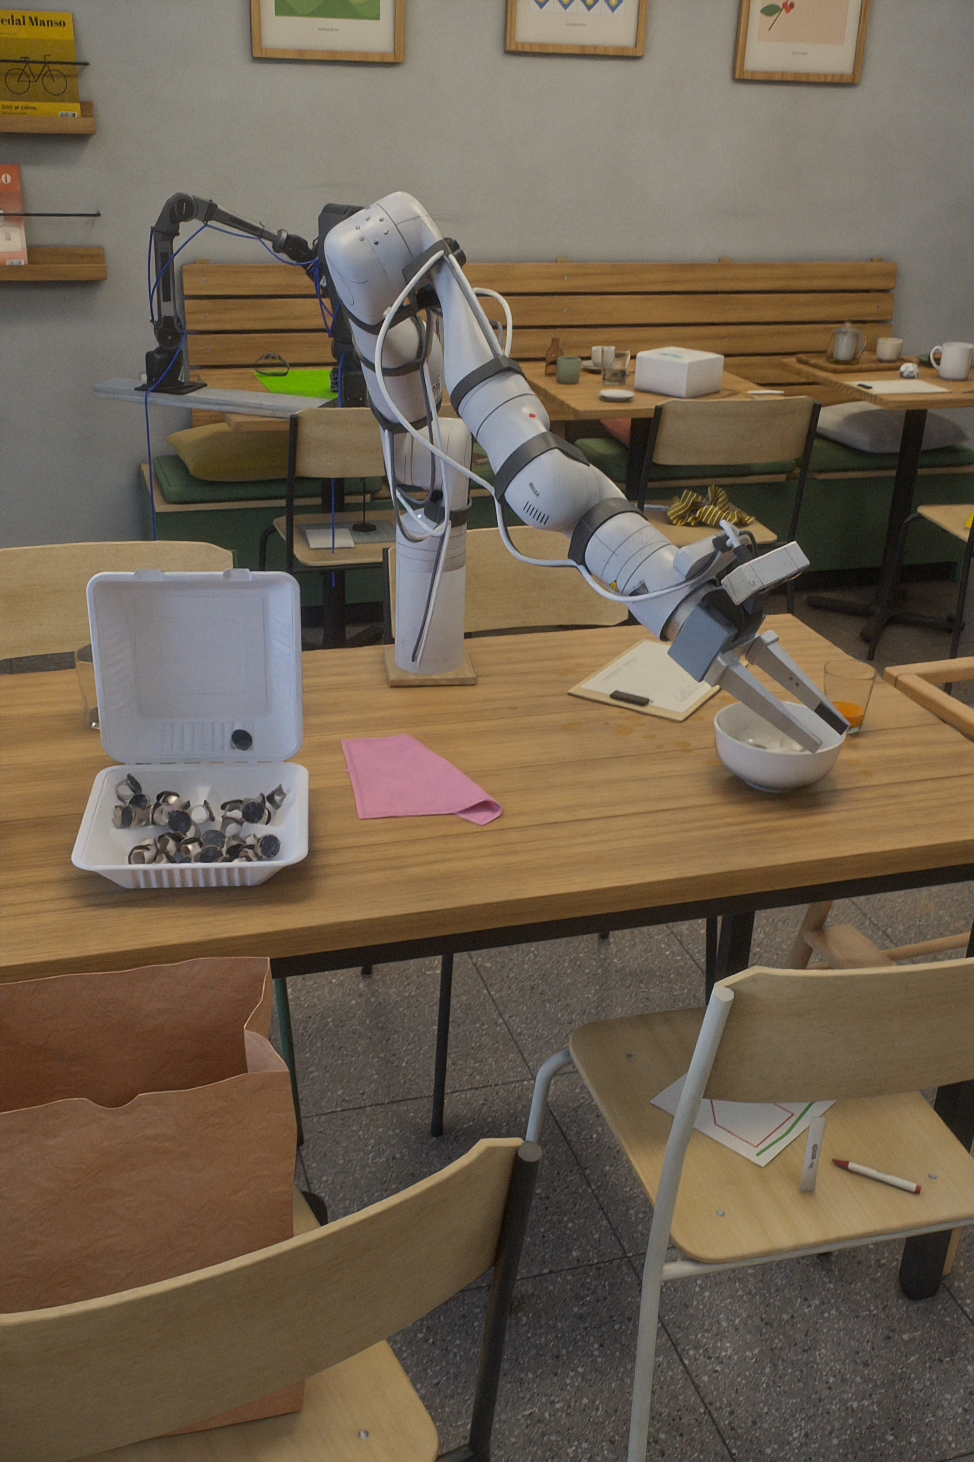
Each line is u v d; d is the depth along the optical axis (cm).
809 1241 140.3
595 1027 170.6
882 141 449.7
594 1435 171.8
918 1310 191.0
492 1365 113.3
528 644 204.8
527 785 164.1
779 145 440.6
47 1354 85.0
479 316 134.5
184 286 403.5
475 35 402.1
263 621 153.9
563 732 177.7
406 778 164.2
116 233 396.5
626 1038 168.8
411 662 190.0
